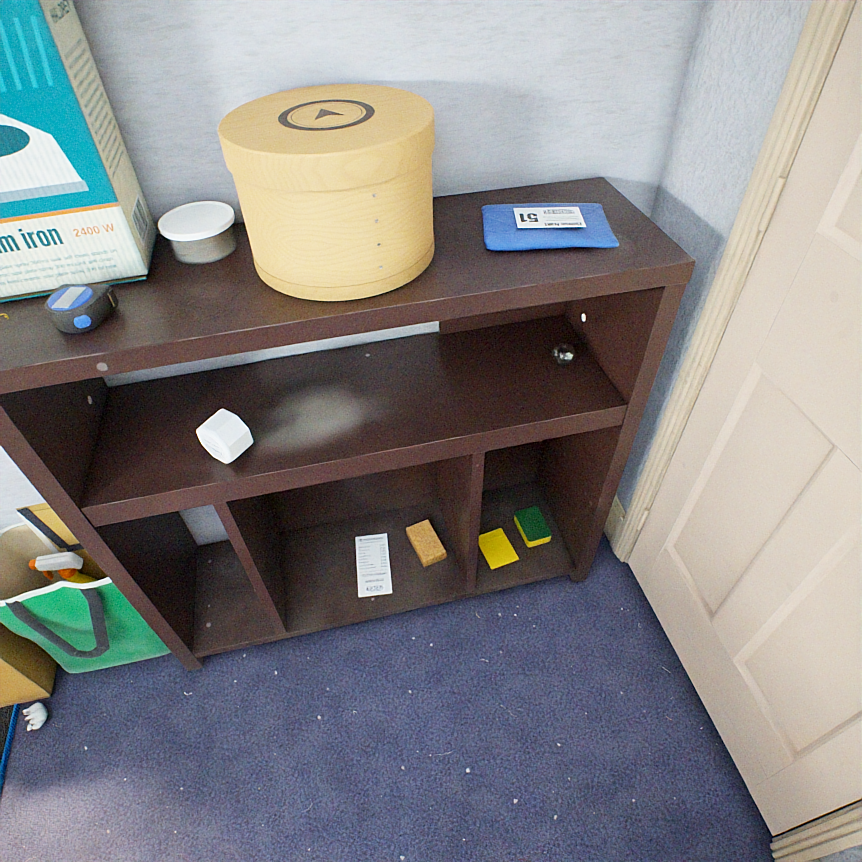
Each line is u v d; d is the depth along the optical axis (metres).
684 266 0.808
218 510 0.962
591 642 1.346
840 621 0.828
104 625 1.162
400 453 0.961
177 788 1.154
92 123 0.675
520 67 0.859
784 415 0.869
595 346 1.089
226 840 1.090
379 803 1.129
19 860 1.067
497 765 1.171
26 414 0.777
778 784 1.016
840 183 0.690
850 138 0.663
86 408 0.971
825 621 0.858
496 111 0.897
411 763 1.178
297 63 0.790
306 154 0.618
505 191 0.976
